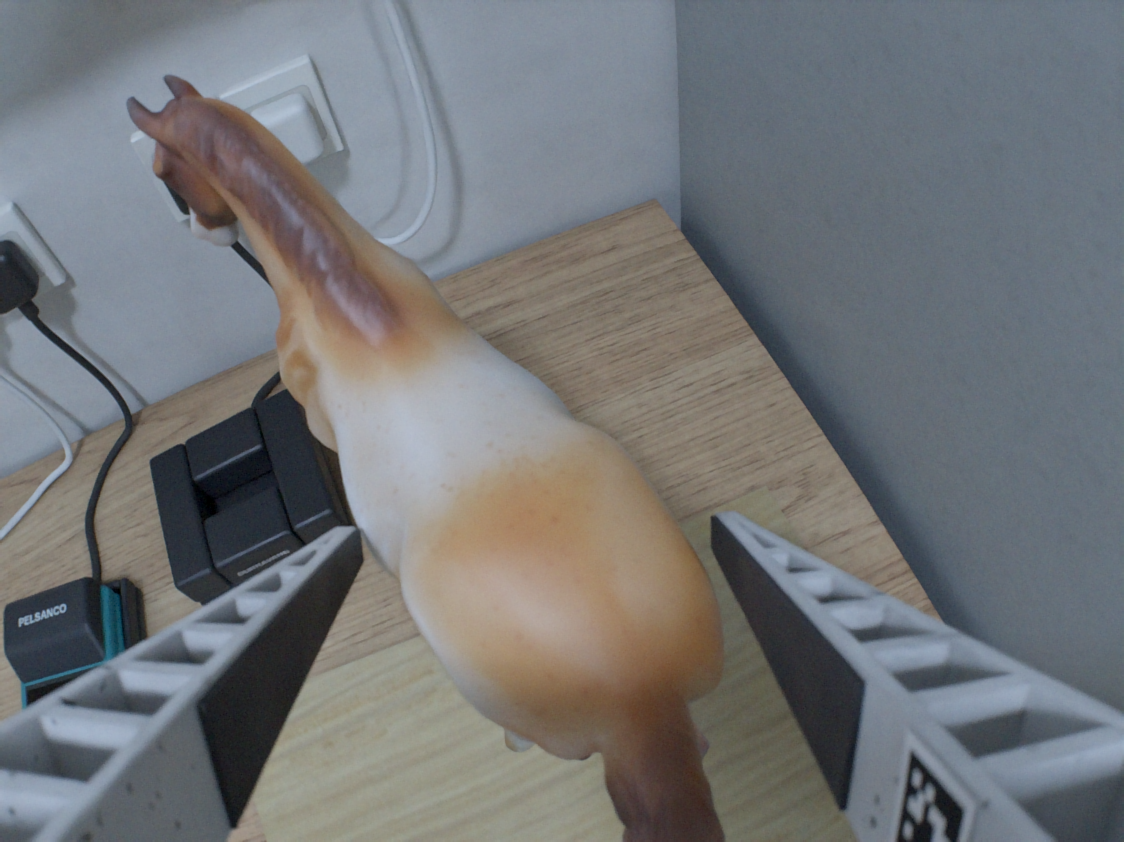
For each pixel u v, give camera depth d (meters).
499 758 0.391
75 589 0.412
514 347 0.535
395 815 0.379
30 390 0.497
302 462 0.456
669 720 0.123
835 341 0.456
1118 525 0.262
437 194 0.528
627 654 0.125
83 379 0.514
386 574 0.458
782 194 0.444
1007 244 0.276
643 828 0.127
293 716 0.413
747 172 0.476
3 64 0.324
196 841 0.067
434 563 0.128
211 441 0.472
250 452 0.466
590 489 0.133
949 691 0.068
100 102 0.370
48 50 0.331
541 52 0.469
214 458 0.465
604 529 0.130
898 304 0.374
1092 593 0.290
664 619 0.129
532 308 0.551
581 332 0.535
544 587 0.125
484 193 0.544
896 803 0.064
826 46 0.334
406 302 0.160
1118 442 0.250
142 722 0.067
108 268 0.456
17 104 0.344
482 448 0.139
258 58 0.396
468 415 0.145
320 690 0.420
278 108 0.403
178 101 0.163
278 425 0.472
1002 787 0.053
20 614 0.406
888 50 0.293
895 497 0.454
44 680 0.400
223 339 0.548
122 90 0.371
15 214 0.385
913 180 0.319
